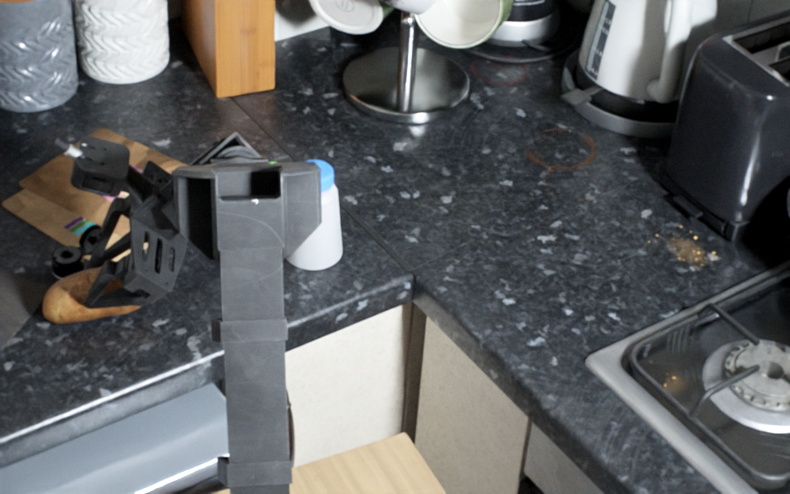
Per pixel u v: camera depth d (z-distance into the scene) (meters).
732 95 1.459
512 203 1.585
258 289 0.928
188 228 0.936
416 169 1.626
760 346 1.389
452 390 1.539
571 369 1.385
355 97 1.709
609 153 1.670
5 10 1.586
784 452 1.306
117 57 1.707
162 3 1.708
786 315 1.456
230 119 1.685
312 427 1.567
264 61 1.706
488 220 1.560
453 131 1.688
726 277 1.504
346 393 1.567
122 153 1.279
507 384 1.395
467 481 1.580
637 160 1.662
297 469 1.257
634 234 1.553
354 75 1.744
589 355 1.395
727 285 1.494
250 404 0.939
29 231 1.506
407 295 1.496
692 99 1.513
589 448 1.310
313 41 1.830
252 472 0.945
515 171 1.632
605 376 1.371
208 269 1.473
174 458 1.356
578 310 1.452
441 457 1.615
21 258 1.472
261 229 0.922
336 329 1.461
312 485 1.244
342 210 1.561
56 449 1.356
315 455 1.601
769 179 1.502
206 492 1.373
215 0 1.630
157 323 1.406
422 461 1.272
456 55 1.821
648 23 1.631
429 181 1.609
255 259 0.925
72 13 1.772
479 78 1.781
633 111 1.694
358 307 1.461
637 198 1.604
